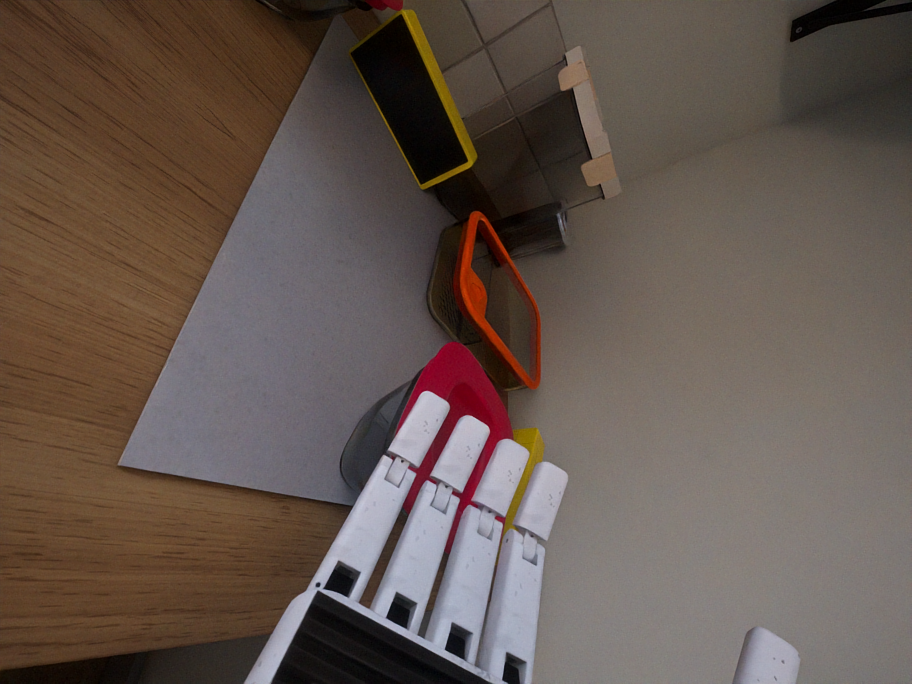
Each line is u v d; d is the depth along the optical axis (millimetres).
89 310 172
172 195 213
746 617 345
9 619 134
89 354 169
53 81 176
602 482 458
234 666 616
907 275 394
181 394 195
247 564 208
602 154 419
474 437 155
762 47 467
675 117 548
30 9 174
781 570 347
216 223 232
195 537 190
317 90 333
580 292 594
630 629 383
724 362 447
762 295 458
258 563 214
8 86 162
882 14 398
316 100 329
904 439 343
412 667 91
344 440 281
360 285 331
